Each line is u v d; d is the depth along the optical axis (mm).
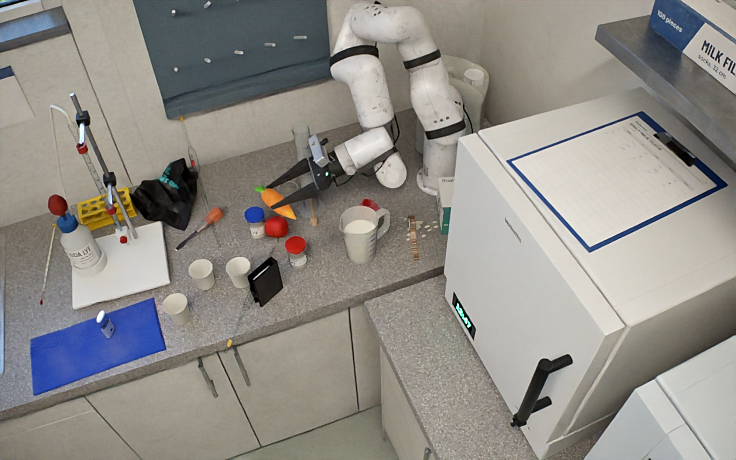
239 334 1401
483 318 1211
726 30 831
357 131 1882
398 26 1268
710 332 1016
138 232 1588
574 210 937
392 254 1555
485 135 1065
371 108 1353
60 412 1415
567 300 866
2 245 1587
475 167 1036
